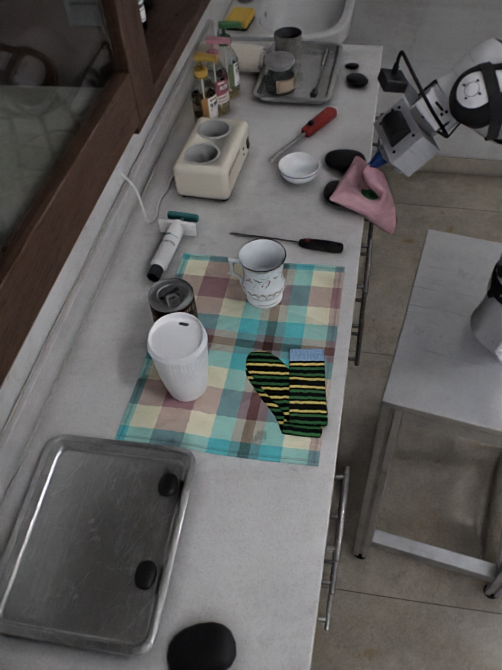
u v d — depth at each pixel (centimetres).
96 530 90.5
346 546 173.2
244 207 134.5
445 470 185.7
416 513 177.9
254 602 83.3
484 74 101.1
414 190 267.4
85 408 104.5
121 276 123.5
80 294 114.1
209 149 135.9
